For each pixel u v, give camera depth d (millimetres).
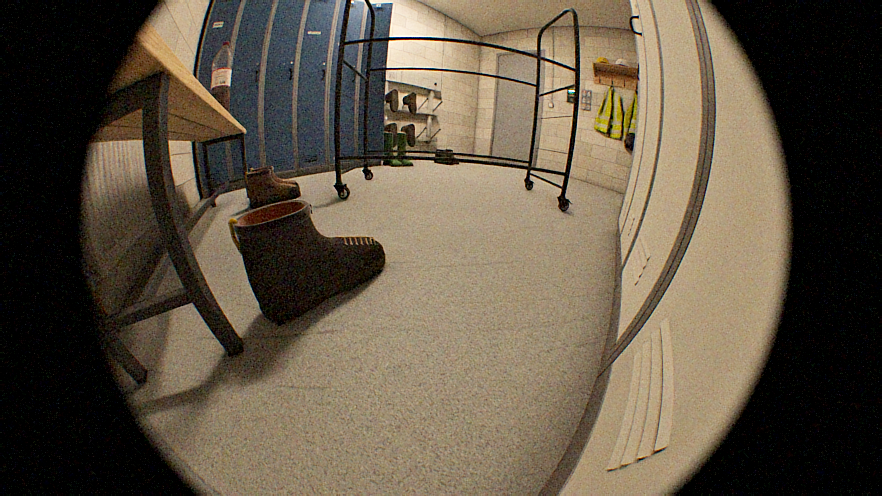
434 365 272
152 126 63
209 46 532
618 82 1732
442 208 932
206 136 551
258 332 263
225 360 187
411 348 299
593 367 240
